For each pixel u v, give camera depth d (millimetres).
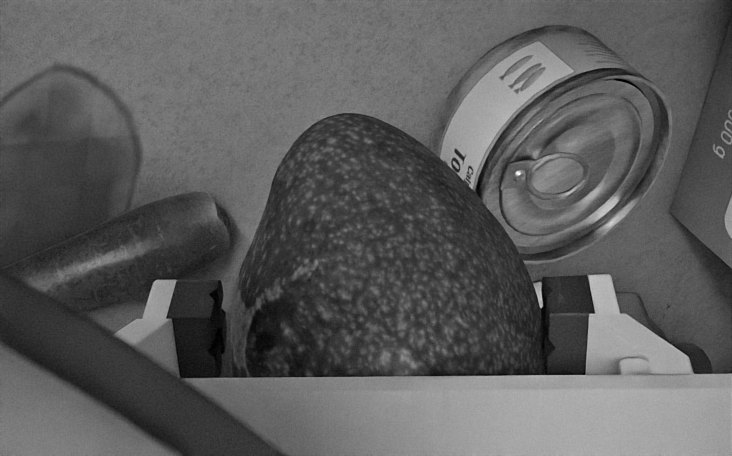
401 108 479
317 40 441
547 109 467
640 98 489
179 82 424
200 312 278
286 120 456
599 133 489
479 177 473
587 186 505
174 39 413
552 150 482
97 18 395
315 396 238
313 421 232
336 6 437
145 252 426
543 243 513
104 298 429
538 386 238
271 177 468
